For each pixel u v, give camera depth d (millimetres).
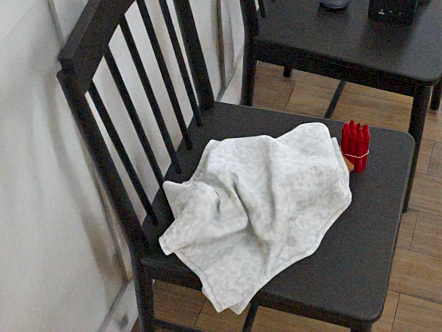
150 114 1538
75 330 1415
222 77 1973
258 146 1315
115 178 1136
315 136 1309
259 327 1677
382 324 1668
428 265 1765
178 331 1453
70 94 1007
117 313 1576
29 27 1027
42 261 1221
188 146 1422
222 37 1868
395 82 1591
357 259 1248
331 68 1633
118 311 1579
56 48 1111
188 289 1752
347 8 1697
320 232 1282
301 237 1260
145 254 1270
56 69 1125
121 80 1152
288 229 1224
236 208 1242
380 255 1251
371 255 1252
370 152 1404
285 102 2152
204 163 1395
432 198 1897
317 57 1609
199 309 1715
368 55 1587
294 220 1270
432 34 1623
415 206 1882
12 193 1082
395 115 2097
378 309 1184
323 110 2123
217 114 1490
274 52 1664
